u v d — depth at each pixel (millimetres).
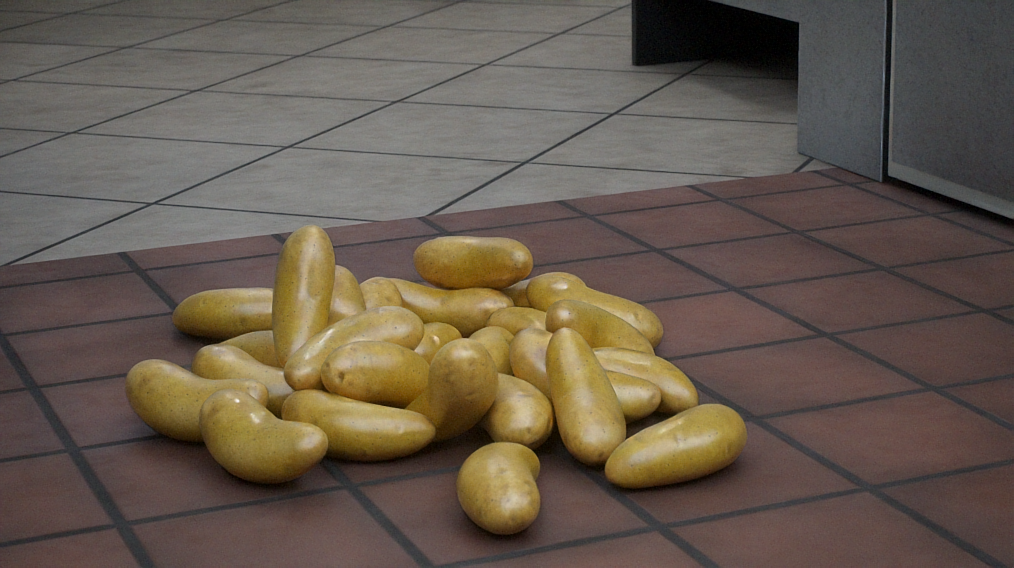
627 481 1336
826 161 2289
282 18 3459
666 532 1280
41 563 1253
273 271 1896
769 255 1916
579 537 1275
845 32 2220
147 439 1463
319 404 1405
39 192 2230
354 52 3100
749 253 1924
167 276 1887
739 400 1519
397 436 1391
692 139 2432
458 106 2663
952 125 2048
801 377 1568
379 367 1419
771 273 1855
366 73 2919
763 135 2446
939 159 2076
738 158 2326
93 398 1554
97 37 3296
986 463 1384
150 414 1446
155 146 2455
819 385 1549
